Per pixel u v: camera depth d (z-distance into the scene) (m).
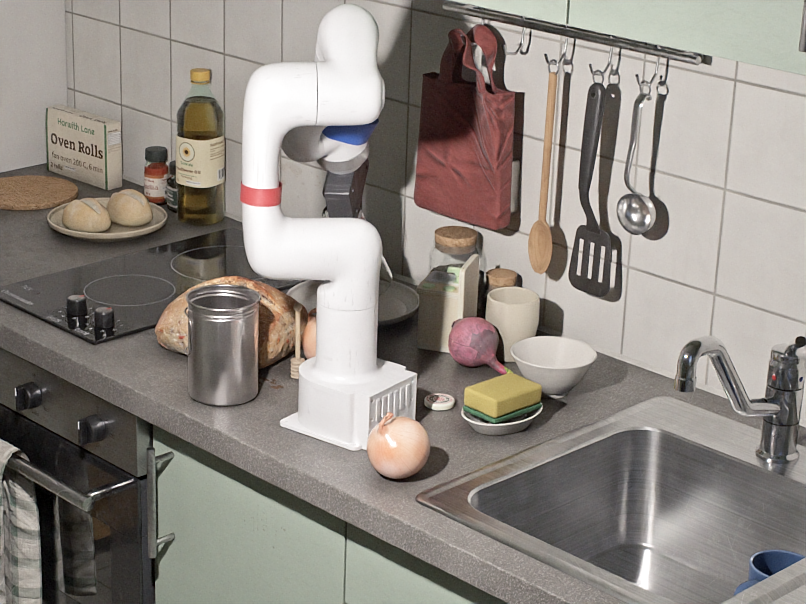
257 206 2.357
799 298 2.479
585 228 2.676
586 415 2.538
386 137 3.001
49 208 3.379
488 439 2.460
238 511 2.552
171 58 3.373
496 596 2.145
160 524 2.703
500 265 2.876
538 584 2.095
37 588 2.919
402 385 2.450
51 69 3.606
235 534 2.569
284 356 2.691
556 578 2.109
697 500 2.466
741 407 2.315
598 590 2.084
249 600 2.580
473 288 2.759
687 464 2.469
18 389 2.804
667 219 2.614
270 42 3.160
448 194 2.827
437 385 2.630
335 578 2.425
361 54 2.347
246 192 2.365
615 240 2.693
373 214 3.065
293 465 2.378
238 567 2.582
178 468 2.636
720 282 2.570
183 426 2.534
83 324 2.818
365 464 2.384
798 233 2.457
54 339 2.776
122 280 3.005
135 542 2.717
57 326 2.818
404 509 2.266
